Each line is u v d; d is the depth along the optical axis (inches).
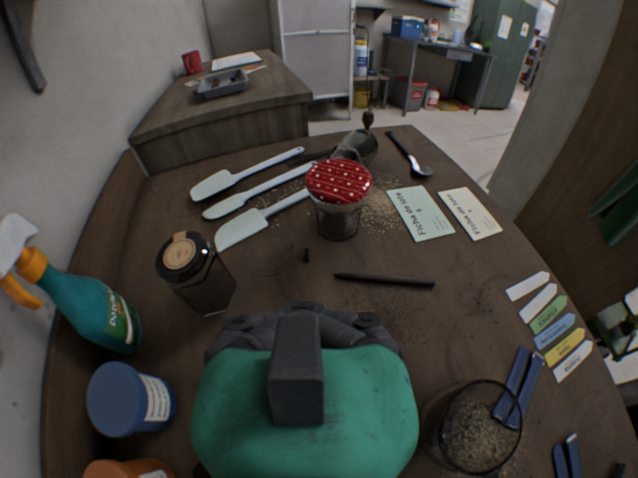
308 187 11.22
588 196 29.15
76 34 8.67
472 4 77.16
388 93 113.94
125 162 15.82
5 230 3.89
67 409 5.33
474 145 85.05
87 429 5.78
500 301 10.82
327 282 12.28
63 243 8.97
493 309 10.59
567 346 8.34
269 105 19.99
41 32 5.50
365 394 2.72
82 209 11.01
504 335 9.60
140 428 5.85
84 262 9.77
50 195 8.27
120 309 9.20
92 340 7.26
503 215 14.89
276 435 2.05
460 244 13.44
